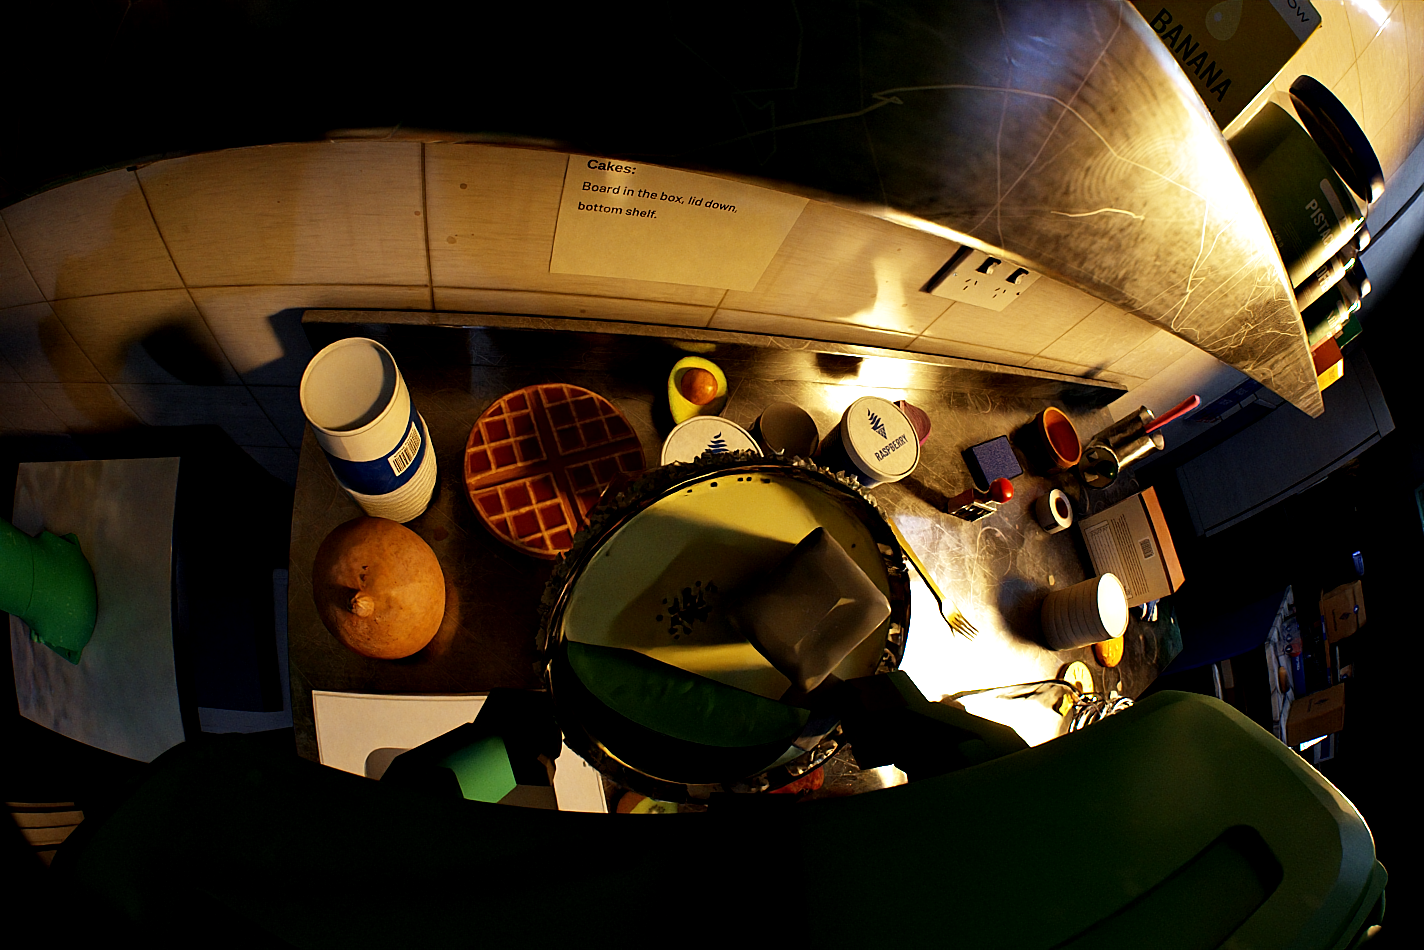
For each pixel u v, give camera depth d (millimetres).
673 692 88
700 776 77
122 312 280
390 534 329
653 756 75
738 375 634
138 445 488
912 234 495
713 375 564
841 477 113
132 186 189
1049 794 53
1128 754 55
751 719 85
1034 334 735
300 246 337
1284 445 2176
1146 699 68
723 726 81
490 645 394
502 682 382
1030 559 698
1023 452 810
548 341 502
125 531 324
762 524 109
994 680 570
